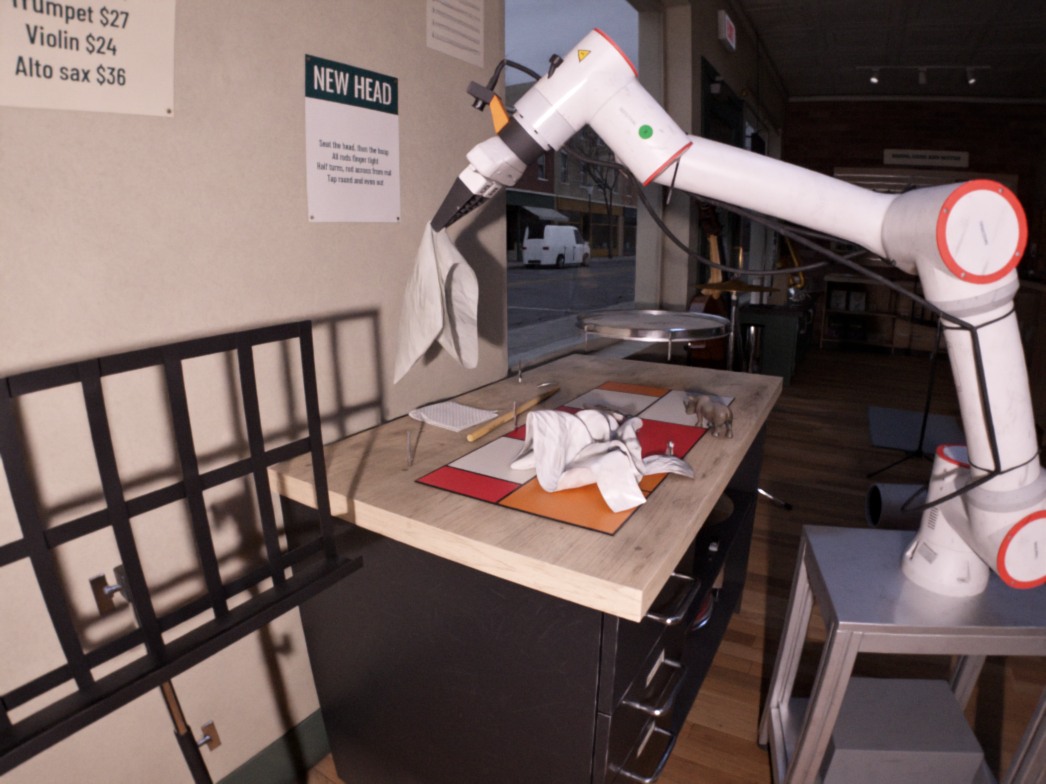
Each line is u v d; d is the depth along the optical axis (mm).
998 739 1045
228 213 840
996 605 727
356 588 853
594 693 650
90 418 395
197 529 488
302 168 947
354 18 979
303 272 984
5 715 335
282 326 551
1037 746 702
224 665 910
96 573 708
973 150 4982
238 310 882
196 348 474
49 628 644
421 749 874
